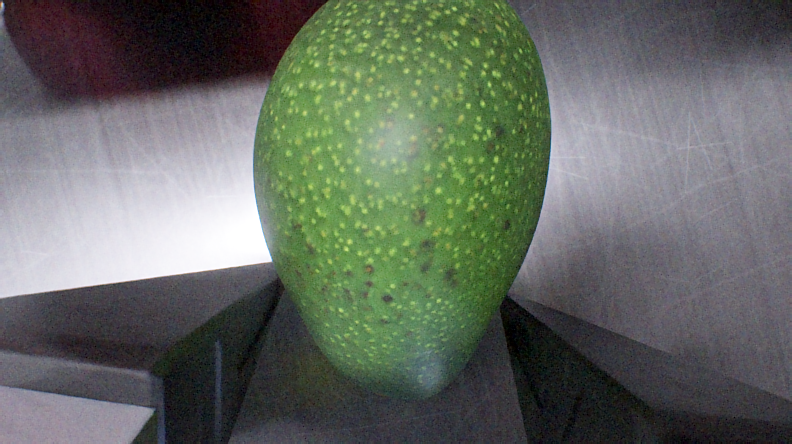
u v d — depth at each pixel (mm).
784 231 119
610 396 52
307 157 59
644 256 117
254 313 73
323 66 59
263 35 114
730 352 118
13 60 112
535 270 116
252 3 114
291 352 114
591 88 117
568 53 117
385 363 76
